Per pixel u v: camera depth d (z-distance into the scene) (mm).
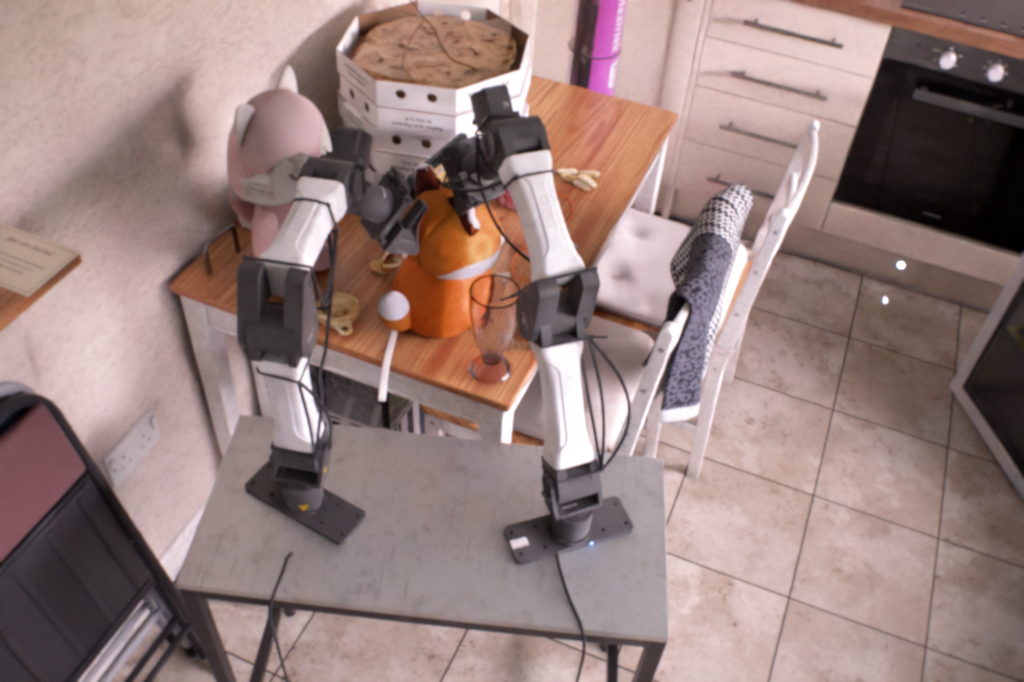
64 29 1313
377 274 1774
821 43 2524
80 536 1537
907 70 2516
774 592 2173
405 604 1359
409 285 1619
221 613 2047
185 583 1358
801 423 2562
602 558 1436
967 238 2787
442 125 1819
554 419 1340
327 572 1389
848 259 3044
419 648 2019
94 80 1403
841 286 3001
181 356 1873
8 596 1414
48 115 1339
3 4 1198
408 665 1989
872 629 2113
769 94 2725
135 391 1762
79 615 1559
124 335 1677
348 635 2030
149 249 1667
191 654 1951
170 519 2028
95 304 1575
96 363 1626
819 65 2608
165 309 1772
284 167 1494
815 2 2478
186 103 1632
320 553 1411
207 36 1624
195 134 1685
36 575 1461
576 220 1935
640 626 1356
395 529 1451
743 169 2923
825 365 2733
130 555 1654
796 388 2658
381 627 2050
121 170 1529
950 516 2359
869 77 2577
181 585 1361
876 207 2823
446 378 1592
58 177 1399
